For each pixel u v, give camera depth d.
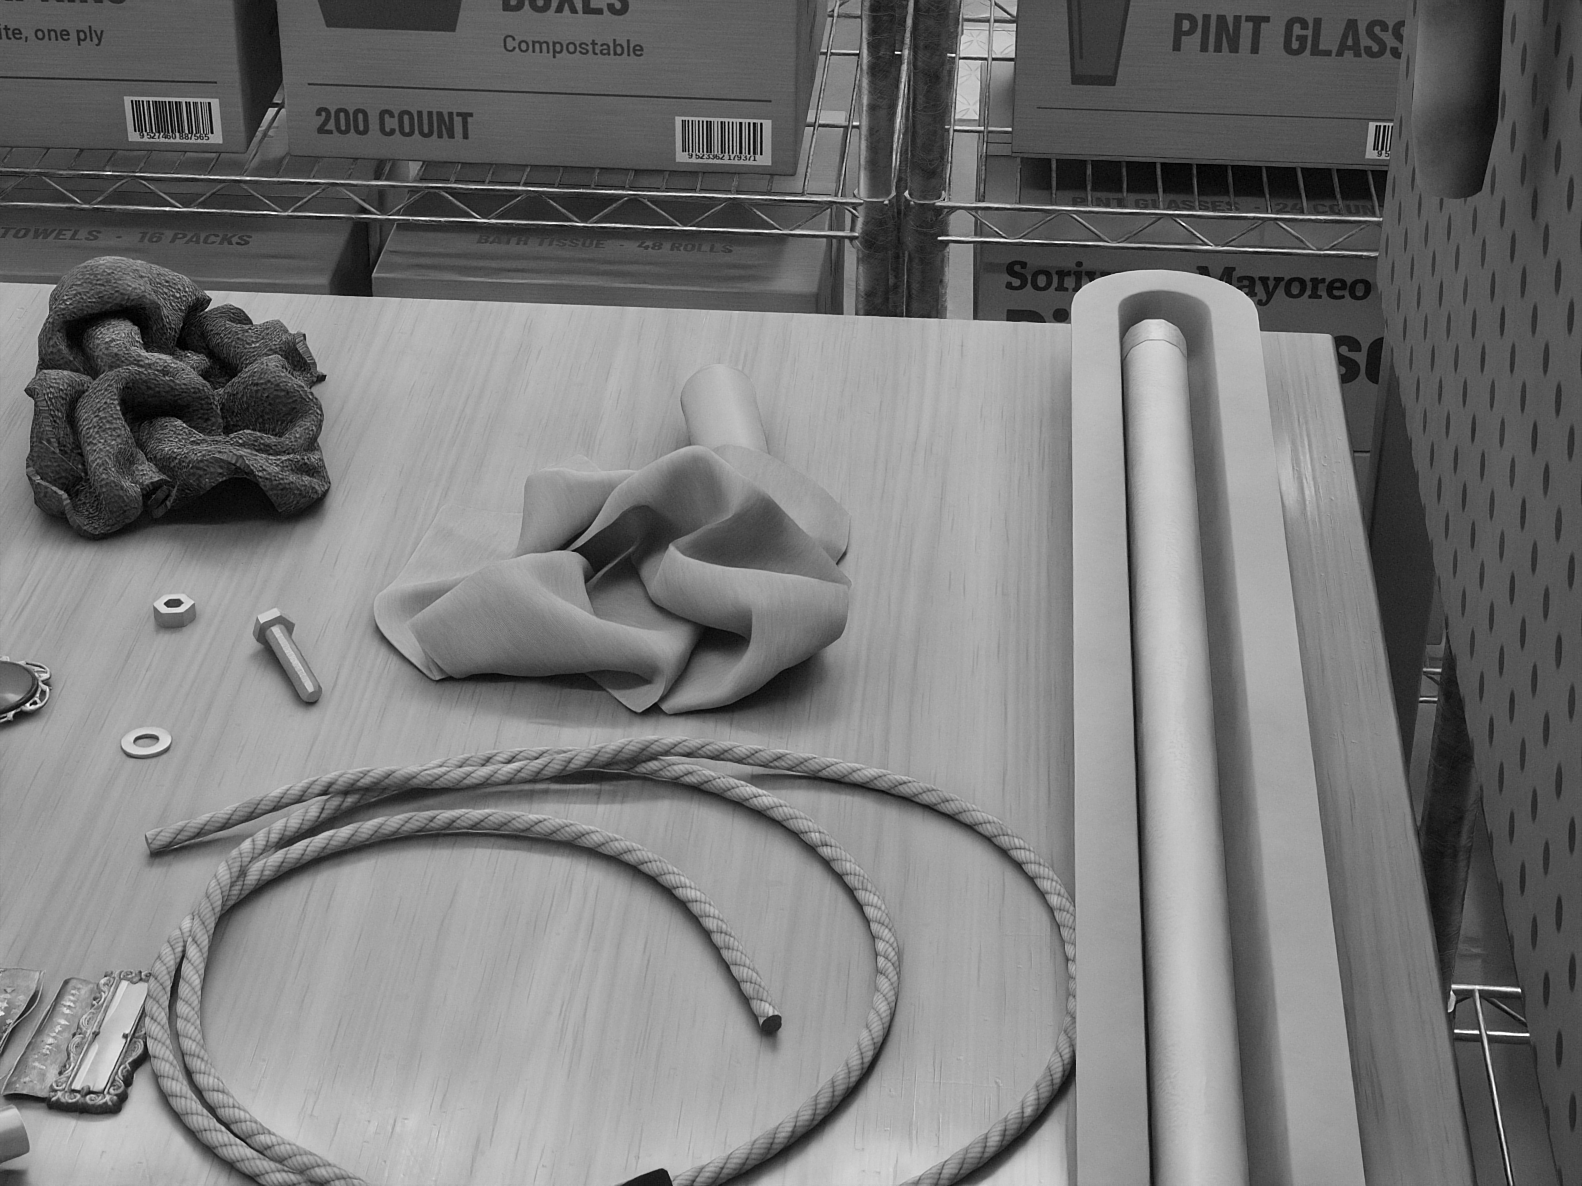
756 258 2.389
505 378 1.271
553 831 0.989
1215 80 2.289
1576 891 0.808
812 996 0.927
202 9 2.269
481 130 2.299
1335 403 1.257
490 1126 0.876
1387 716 1.060
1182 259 2.304
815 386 1.267
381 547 1.153
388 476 1.200
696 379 1.216
